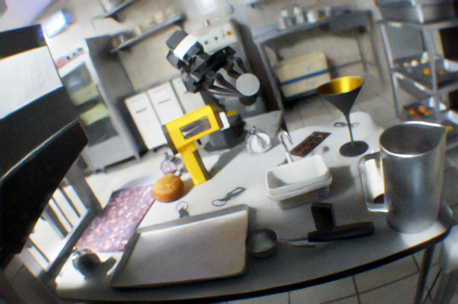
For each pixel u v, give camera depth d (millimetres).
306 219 513
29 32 211
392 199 371
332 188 563
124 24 3390
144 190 868
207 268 486
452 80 1134
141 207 781
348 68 3424
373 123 730
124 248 631
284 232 505
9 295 330
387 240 385
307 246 426
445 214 362
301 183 515
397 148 408
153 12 3304
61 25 3391
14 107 274
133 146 3413
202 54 637
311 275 394
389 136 397
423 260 405
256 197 641
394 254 358
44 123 223
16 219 370
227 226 580
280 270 427
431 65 1061
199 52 637
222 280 451
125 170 3496
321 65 2971
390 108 2343
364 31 3041
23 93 265
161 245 596
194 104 3268
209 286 447
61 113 249
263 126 1281
